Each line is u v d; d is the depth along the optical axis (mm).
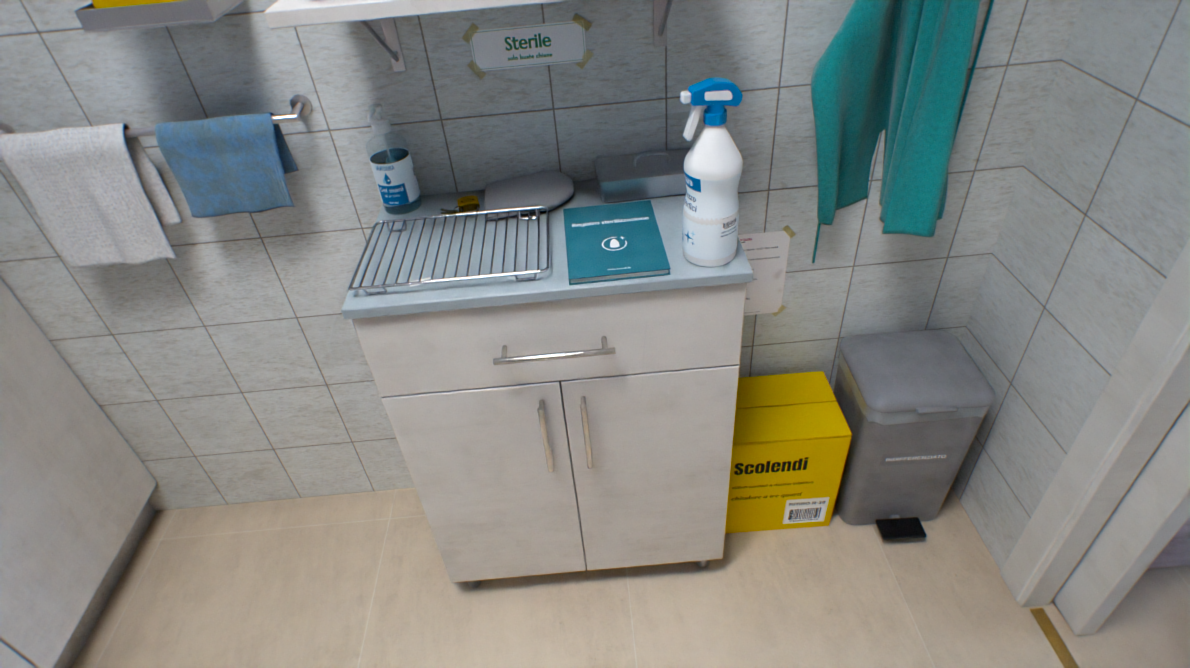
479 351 1079
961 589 1481
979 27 1135
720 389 1160
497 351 1081
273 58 1110
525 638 1471
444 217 1163
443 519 1352
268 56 1108
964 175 1309
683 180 1174
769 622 1457
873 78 1134
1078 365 1203
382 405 1620
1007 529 1465
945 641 1397
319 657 1474
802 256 1409
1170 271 990
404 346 1065
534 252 1085
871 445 1432
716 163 911
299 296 1409
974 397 1346
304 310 1433
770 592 1509
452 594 1566
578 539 1418
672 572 1566
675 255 1046
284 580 1630
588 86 1164
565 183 1194
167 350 1482
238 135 1108
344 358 1522
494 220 1177
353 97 1156
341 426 1658
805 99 1198
